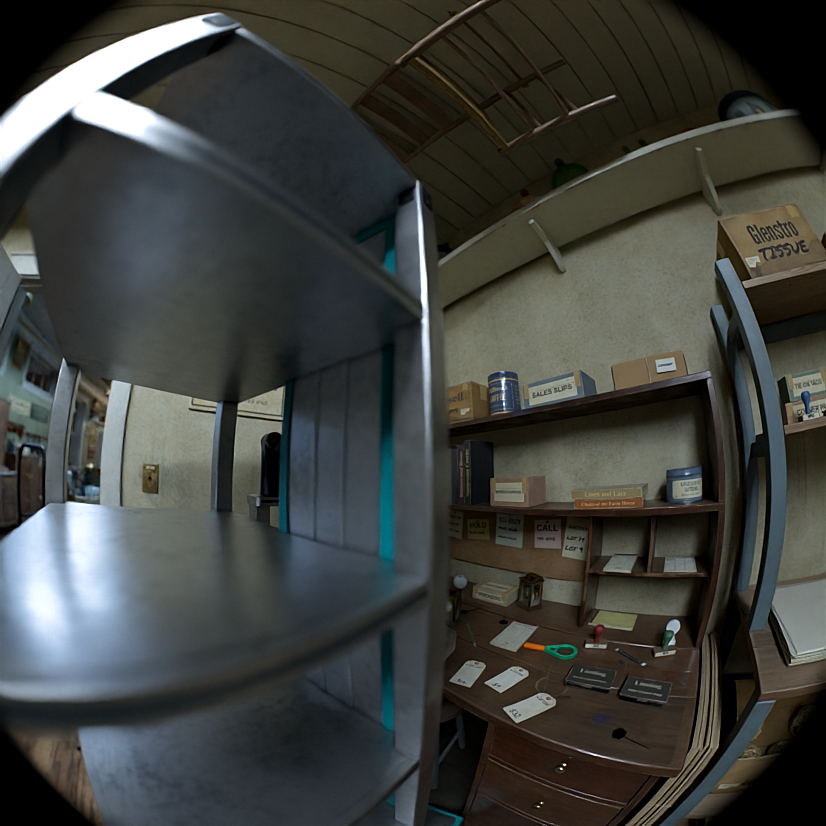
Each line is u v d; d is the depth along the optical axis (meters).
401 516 0.244
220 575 0.184
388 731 0.222
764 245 0.183
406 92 0.594
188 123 0.146
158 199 0.092
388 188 0.308
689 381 0.457
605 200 0.635
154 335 0.245
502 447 1.143
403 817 0.140
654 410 0.665
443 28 0.207
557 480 0.926
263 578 0.196
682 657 0.288
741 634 0.241
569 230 0.829
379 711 0.245
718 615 0.341
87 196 0.062
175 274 0.161
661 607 0.515
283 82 0.135
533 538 0.951
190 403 0.979
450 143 0.880
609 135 0.608
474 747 0.659
